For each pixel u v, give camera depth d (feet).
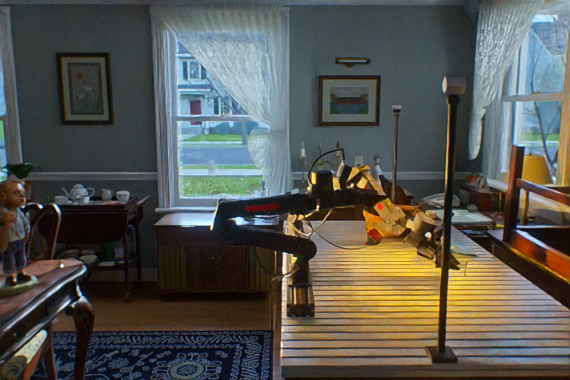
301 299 4.428
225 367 8.914
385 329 4.122
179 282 11.788
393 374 3.553
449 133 3.401
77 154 12.845
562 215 8.483
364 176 5.702
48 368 7.468
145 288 12.837
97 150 12.838
